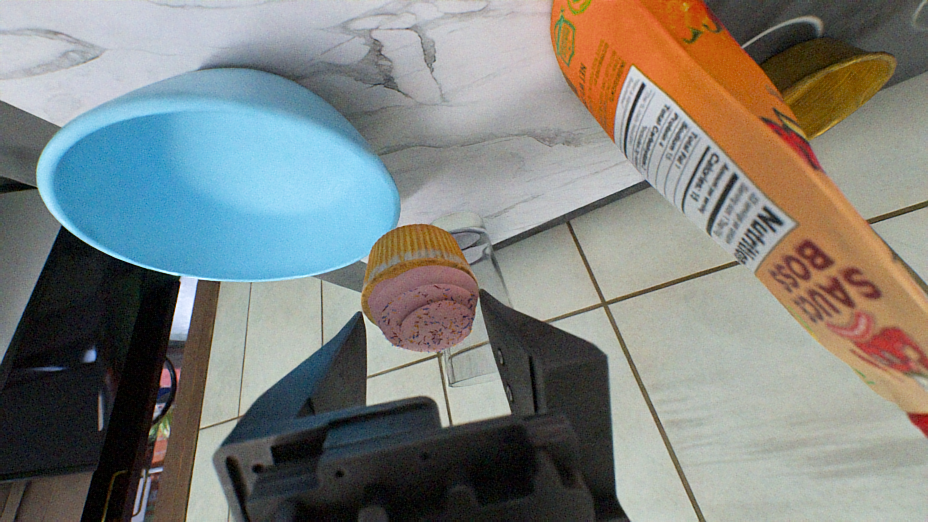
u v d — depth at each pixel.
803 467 0.227
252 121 0.173
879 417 0.218
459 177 0.261
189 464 0.551
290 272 0.231
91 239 0.148
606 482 0.102
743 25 0.192
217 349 0.632
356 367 0.142
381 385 0.420
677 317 0.291
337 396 0.117
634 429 0.280
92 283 1.020
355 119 0.195
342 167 0.210
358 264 0.360
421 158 0.234
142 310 1.831
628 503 0.266
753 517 0.231
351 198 0.224
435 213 0.299
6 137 0.166
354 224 0.227
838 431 0.225
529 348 0.104
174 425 0.611
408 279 0.142
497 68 0.184
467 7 0.154
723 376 0.263
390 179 0.159
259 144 0.187
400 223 0.303
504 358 0.134
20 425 0.787
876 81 0.210
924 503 0.199
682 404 0.269
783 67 0.206
